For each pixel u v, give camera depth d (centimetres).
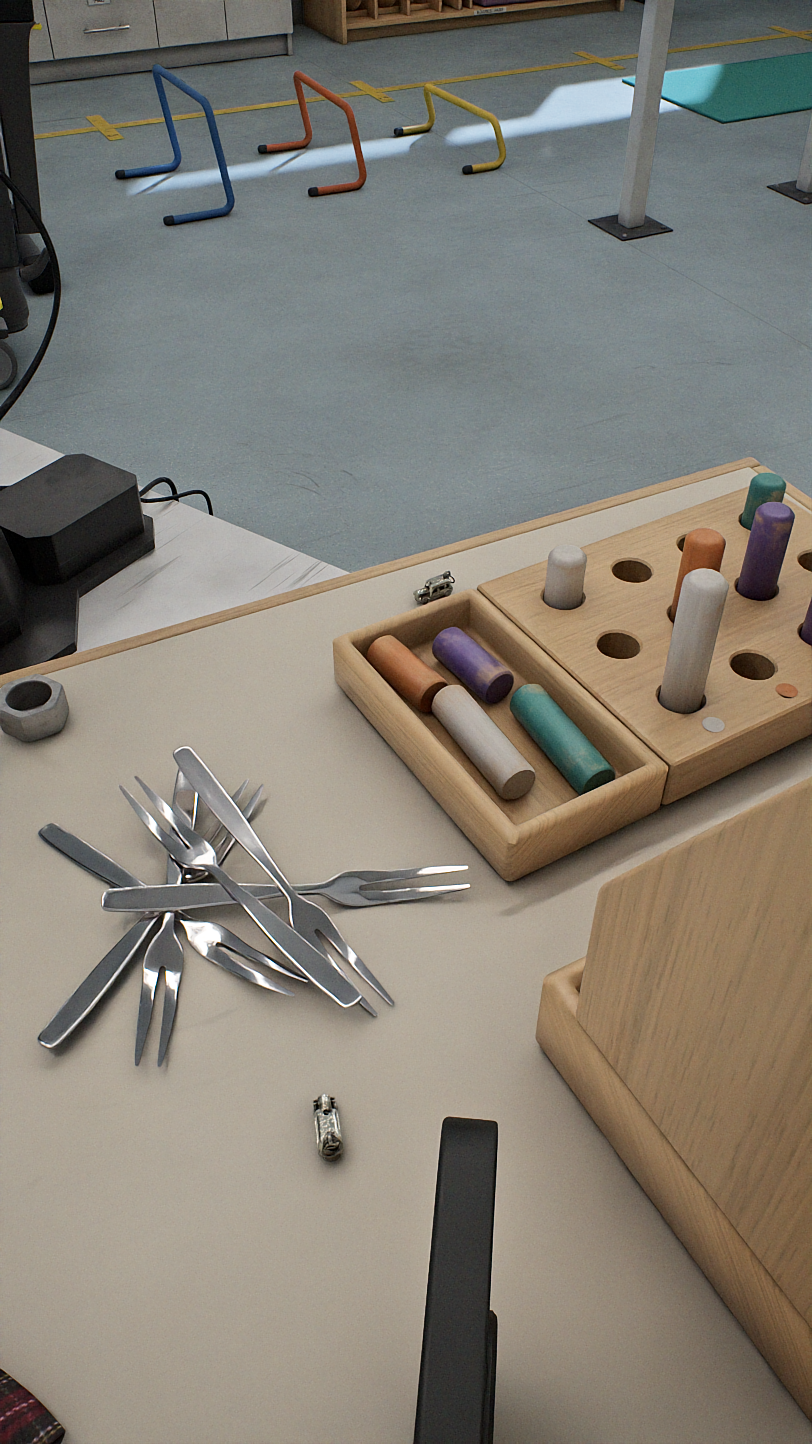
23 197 80.8
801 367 251.9
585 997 36.7
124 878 47.7
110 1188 38.3
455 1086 41.1
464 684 55.6
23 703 55.5
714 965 29.0
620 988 34.3
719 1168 32.5
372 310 273.7
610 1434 33.0
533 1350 34.6
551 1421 33.2
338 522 205.8
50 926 46.2
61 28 409.9
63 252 300.3
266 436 228.7
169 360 253.7
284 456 223.0
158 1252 36.7
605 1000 35.5
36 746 53.9
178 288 283.1
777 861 25.2
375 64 443.1
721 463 221.4
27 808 51.0
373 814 50.8
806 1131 27.8
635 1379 34.0
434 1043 42.3
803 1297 30.7
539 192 335.5
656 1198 37.1
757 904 26.4
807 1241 29.6
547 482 216.1
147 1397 33.7
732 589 58.0
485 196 332.8
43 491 90.8
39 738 54.1
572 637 55.1
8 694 54.3
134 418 234.1
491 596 57.6
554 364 252.7
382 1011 43.3
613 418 234.6
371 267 293.3
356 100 406.2
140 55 430.5
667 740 49.8
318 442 227.0
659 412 236.5
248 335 263.3
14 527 87.0
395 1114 40.3
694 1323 35.2
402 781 52.3
